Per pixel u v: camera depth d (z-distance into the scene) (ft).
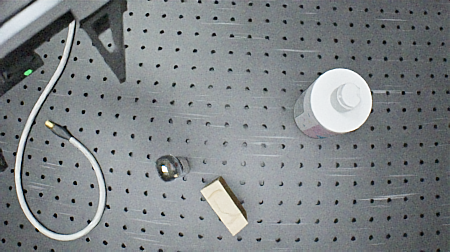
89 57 1.797
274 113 1.694
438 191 1.527
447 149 1.601
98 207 1.511
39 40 0.692
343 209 1.520
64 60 1.767
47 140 1.651
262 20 1.864
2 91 0.779
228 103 1.713
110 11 0.714
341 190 1.553
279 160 1.613
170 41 1.827
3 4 0.656
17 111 1.690
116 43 0.729
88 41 1.828
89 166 1.600
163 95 1.728
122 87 1.742
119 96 1.734
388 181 1.589
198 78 1.758
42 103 1.699
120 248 1.460
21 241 1.454
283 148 1.633
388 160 1.596
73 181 1.571
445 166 1.570
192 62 1.787
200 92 1.733
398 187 1.546
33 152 1.617
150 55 1.801
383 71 1.758
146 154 1.626
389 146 1.638
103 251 1.453
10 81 0.765
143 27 1.855
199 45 1.819
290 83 1.745
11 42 0.630
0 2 0.655
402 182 1.554
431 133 1.634
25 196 1.535
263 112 1.696
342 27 1.846
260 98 1.721
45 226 1.486
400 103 1.696
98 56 1.799
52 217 1.503
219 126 1.674
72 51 1.809
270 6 1.891
